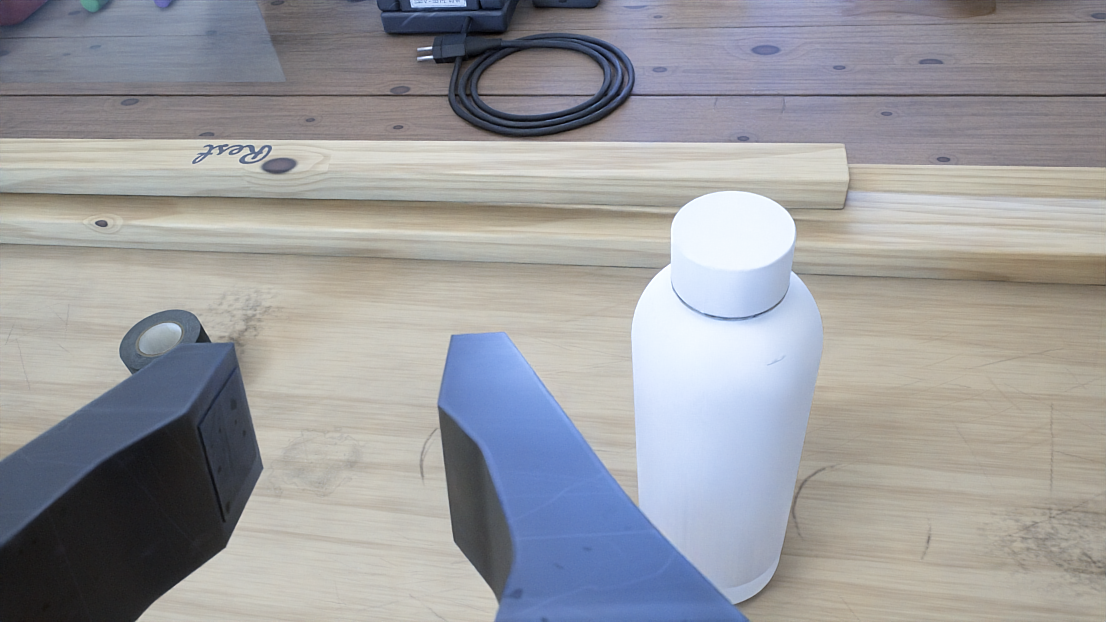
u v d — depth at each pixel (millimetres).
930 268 550
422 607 437
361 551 463
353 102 843
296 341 579
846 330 534
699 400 298
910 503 448
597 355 542
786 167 567
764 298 281
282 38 954
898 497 451
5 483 105
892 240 547
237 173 636
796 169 565
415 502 481
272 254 646
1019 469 455
